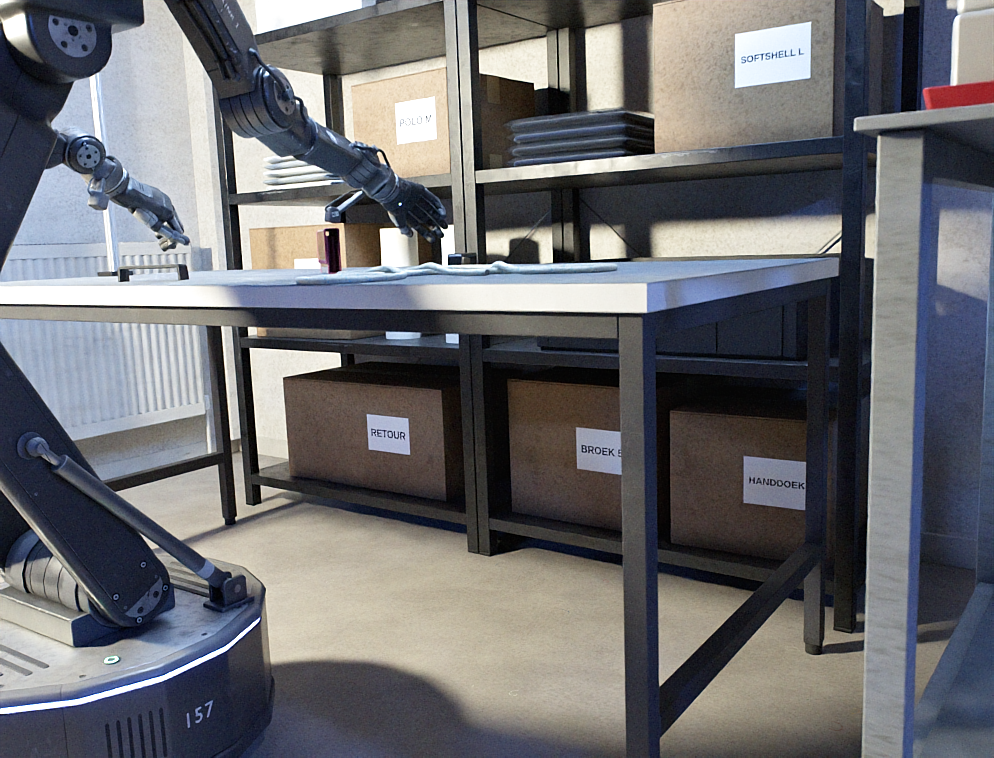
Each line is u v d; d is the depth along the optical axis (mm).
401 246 2426
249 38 1251
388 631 1829
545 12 2227
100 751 1131
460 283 1098
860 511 2036
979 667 1148
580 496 2137
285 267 2590
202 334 3387
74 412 2901
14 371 1095
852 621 1740
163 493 2950
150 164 3172
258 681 1335
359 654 1730
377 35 2404
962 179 970
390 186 1610
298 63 2727
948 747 974
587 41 2425
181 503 2824
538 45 2514
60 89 1209
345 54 2625
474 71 2078
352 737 1438
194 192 3323
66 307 1586
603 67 2408
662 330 1007
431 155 2256
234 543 2417
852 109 1603
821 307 1561
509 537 2384
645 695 1032
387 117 2332
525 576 2102
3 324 2703
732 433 1880
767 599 1384
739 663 1638
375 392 2470
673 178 2177
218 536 2482
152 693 1158
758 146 1712
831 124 1673
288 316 1273
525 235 2629
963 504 2045
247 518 2640
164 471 2387
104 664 1168
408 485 2450
